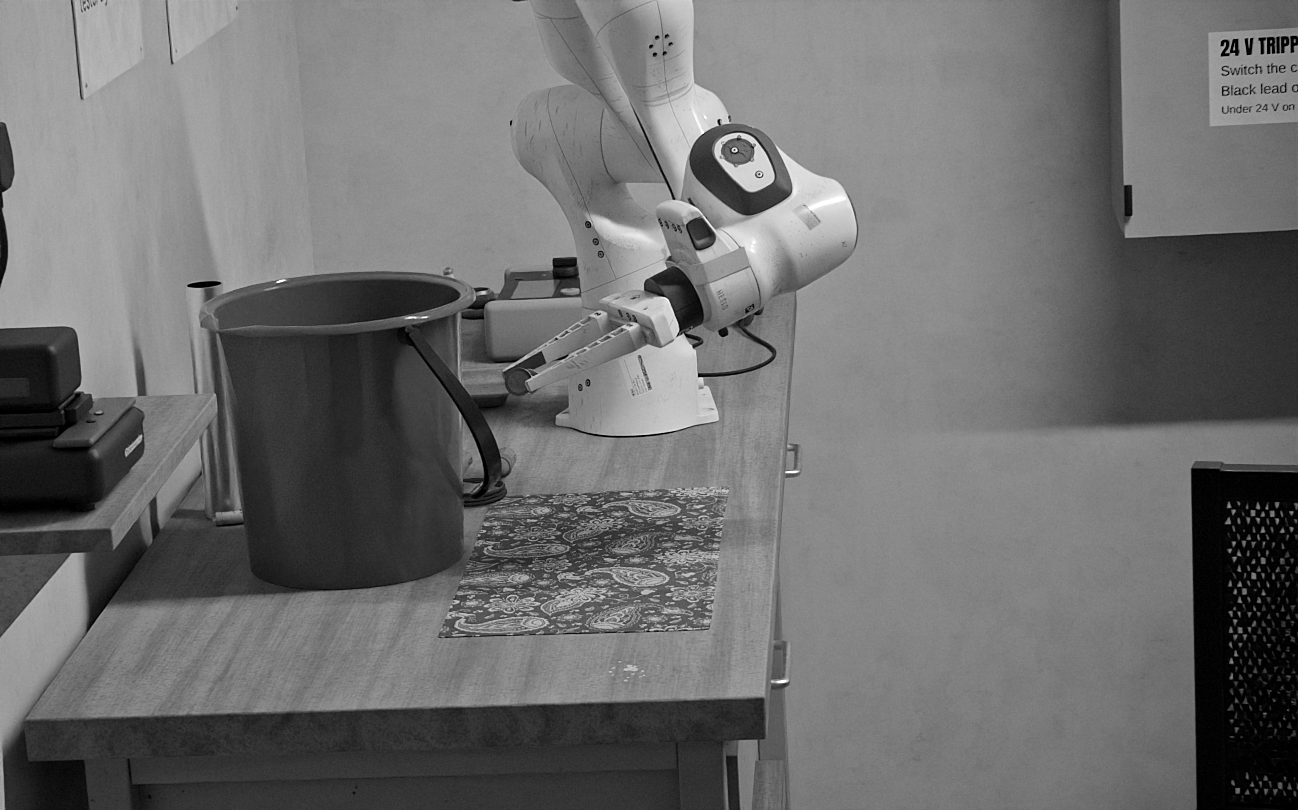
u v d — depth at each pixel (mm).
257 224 4340
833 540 4786
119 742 2989
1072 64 4587
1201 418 4688
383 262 4755
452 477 3355
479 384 4134
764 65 4631
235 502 3613
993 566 4771
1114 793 4835
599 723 2938
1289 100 4343
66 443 2462
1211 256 4632
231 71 4204
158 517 3678
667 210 3255
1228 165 4372
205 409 2788
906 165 4644
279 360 3265
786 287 3282
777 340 4280
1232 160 4370
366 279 3476
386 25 4672
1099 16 4567
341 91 4701
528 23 4651
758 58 4629
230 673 3082
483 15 4654
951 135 4628
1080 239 4645
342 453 3279
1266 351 4656
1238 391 4674
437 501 3337
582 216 3813
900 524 4771
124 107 3592
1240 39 4330
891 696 4834
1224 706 2384
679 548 3379
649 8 3381
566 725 2941
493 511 3564
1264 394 4671
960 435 4730
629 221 3819
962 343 4697
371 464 3286
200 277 3960
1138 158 4382
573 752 2994
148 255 3681
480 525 3518
